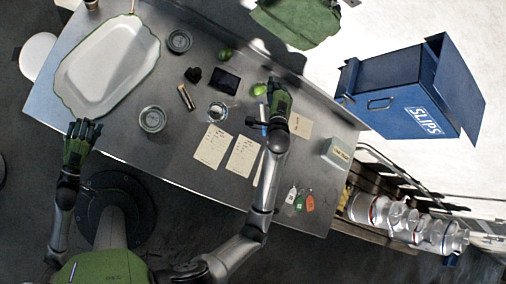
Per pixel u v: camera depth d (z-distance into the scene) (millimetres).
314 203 1245
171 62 974
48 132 1458
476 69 574
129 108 912
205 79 1030
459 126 721
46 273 608
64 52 798
